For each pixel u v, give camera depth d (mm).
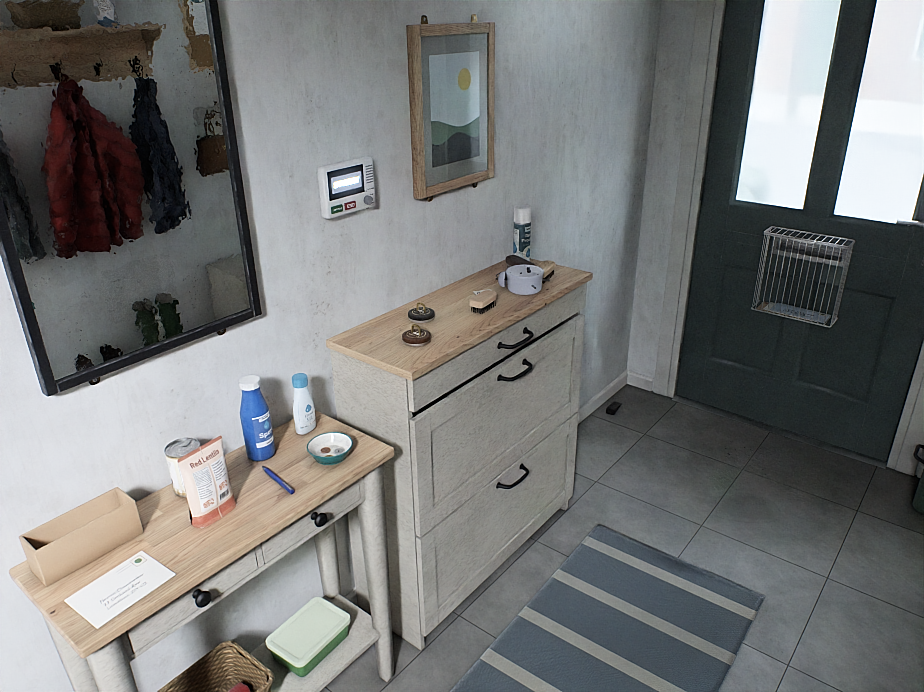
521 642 2156
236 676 1800
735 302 3150
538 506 2499
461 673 2064
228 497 1505
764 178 2901
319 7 1602
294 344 1811
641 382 3583
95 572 1346
